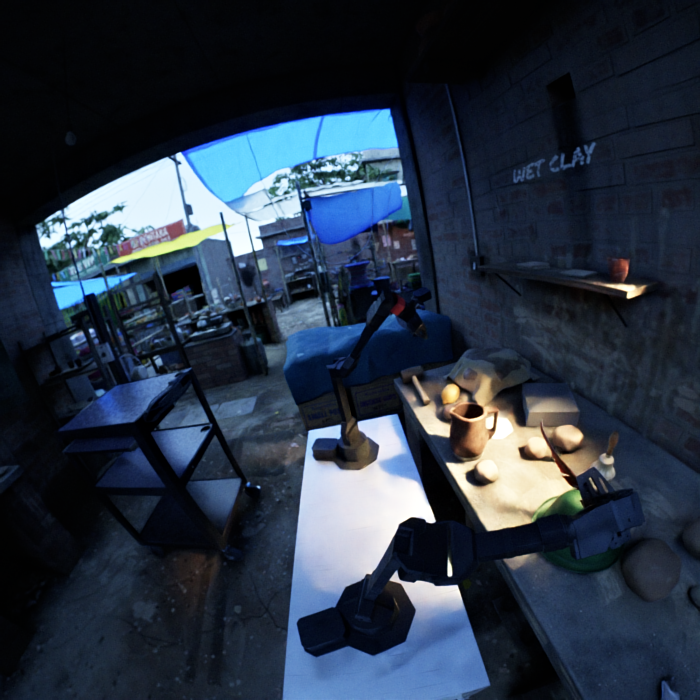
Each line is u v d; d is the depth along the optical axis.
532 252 1.091
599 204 0.672
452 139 1.386
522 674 0.541
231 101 1.595
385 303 0.792
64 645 0.620
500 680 0.549
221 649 0.791
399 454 1.093
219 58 1.193
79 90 0.896
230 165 2.567
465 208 1.531
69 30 0.520
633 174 0.512
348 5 0.972
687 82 0.256
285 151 2.633
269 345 5.308
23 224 1.578
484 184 1.269
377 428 1.291
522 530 0.310
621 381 0.744
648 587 0.261
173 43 0.921
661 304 0.548
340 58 1.502
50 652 0.560
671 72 0.275
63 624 0.722
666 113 0.340
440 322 2.028
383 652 0.427
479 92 0.994
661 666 0.160
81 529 1.428
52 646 0.591
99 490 1.048
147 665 0.656
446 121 1.368
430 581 0.311
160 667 0.661
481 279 1.595
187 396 3.694
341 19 1.084
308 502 0.934
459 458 0.829
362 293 4.034
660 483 0.473
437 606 0.511
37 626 0.656
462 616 0.470
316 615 0.502
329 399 2.109
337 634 0.452
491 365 1.125
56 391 1.896
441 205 1.817
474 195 1.393
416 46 1.270
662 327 0.554
